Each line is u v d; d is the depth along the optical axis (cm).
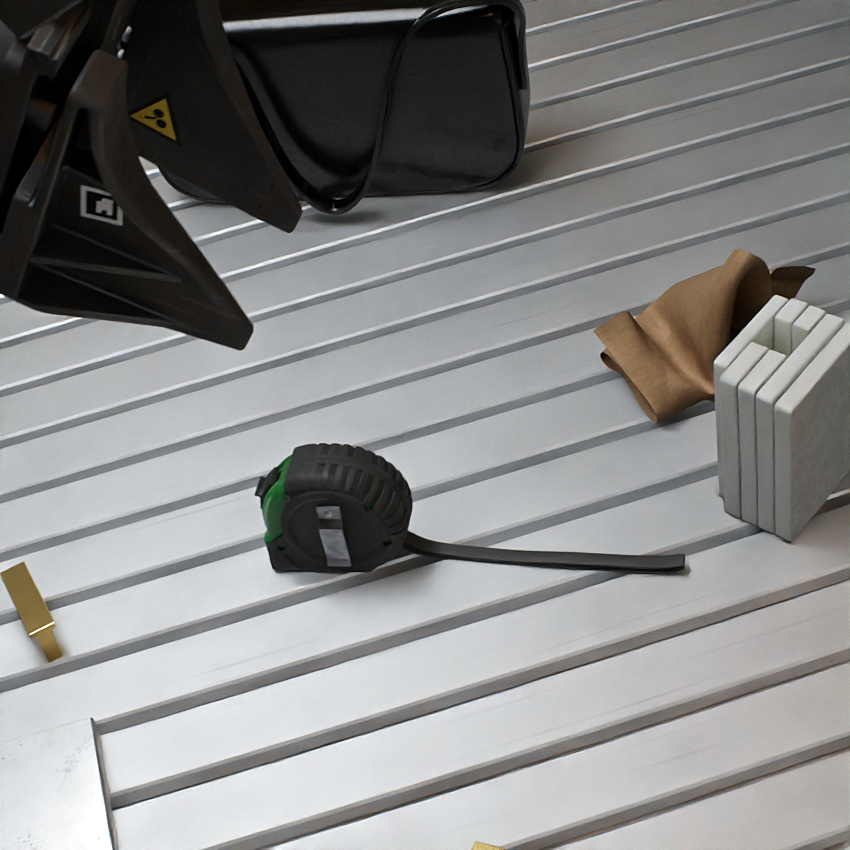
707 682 85.8
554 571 92.6
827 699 83.9
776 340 90.6
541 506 96.2
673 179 116.0
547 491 97.0
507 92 112.4
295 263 115.5
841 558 90.2
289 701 88.9
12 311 116.5
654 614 89.5
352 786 84.5
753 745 82.7
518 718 86.0
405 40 108.0
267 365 109.0
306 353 109.2
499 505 96.7
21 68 49.4
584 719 85.3
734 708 84.4
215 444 103.8
